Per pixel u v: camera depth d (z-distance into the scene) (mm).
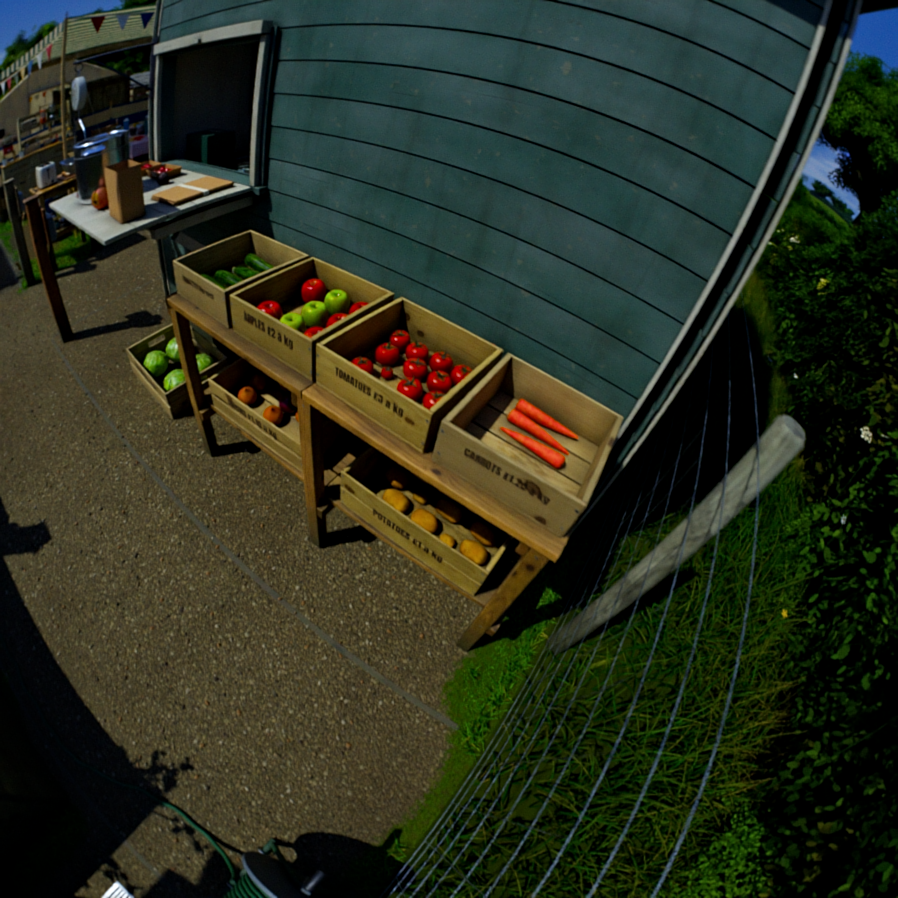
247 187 1233
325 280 1205
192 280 1050
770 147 545
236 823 831
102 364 1853
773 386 3085
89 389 1729
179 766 895
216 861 717
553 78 687
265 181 1257
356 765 1062
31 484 1312
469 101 808
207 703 1061
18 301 2050
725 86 517
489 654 1400
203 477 1601
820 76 397
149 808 758
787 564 1633
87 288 2274
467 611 1494
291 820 890
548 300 1036
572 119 732
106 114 3419
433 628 1427
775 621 1406
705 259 768
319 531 1445
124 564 1269
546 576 1628
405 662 1326
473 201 974
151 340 1868
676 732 1167
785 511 2019
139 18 1915
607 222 841
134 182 896
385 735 1148
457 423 902
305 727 1107
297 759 1031
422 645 1378
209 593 1309
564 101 742
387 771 1069
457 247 1078
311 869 791
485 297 1128
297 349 960
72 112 2863
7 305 1997
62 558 1184
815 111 433
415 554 1259
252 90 1646
